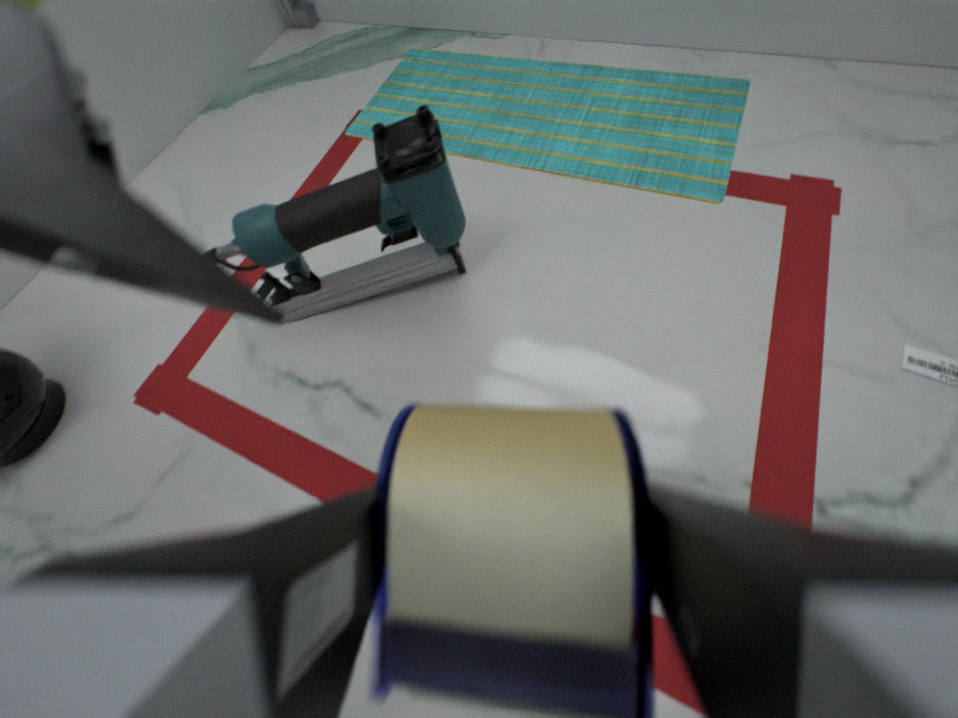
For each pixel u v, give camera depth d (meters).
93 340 0.405
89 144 0.085
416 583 0.075
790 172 0.372
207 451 0.330
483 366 0.328
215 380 0.361
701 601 0.052
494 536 0.072
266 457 0.320
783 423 0.276
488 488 0.074
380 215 0.275
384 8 0.588
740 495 0.260
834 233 0.337
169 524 0.307
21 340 0.419
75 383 0.383
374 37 0.599
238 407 0.344
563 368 0.317
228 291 0.081
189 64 0.540
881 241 0.327
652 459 0.278
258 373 0.358
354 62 0.575
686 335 0.315
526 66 0.506
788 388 0.285
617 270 0.351
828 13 0.403
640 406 0.295
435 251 0.327
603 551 0.069
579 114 0.450
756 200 0.363
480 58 0.529
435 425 0.085
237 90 0.588
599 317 0.333
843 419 0.271
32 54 0.062
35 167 0.061
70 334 0.413
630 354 0.315
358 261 0.401
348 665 0.061
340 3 0.609
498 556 0.072
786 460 0.265
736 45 0.457
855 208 0.345
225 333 0.384
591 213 0.385
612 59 0.490
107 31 0.453
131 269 0.072
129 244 0.069
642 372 0.307
